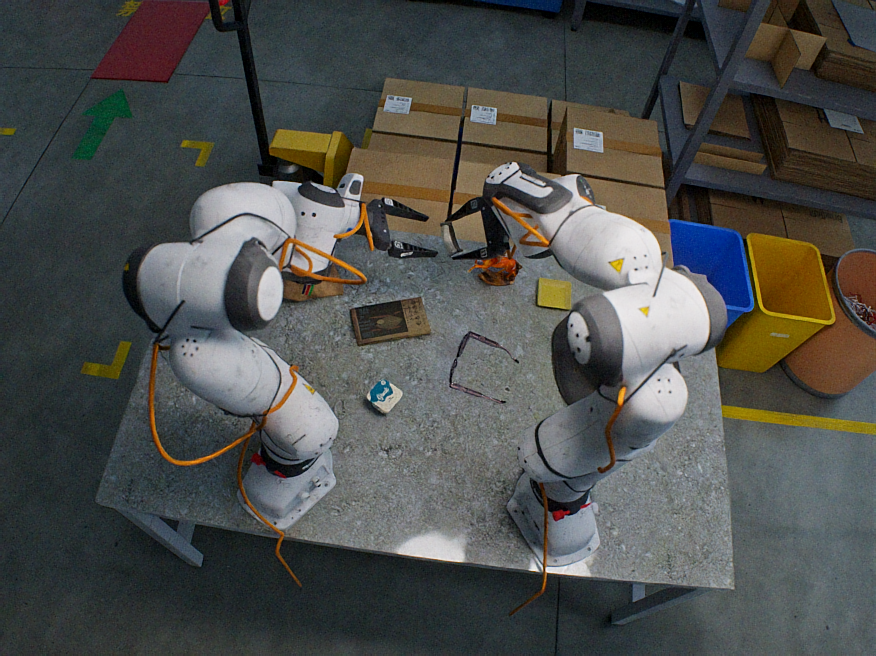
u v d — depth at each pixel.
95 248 2.582
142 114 3.004
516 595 2.003
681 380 0.850
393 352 1.560
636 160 2.113
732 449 2.298
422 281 1.670
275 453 1.206
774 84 1.858
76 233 2.617
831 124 2.208
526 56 3.385
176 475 1.372
